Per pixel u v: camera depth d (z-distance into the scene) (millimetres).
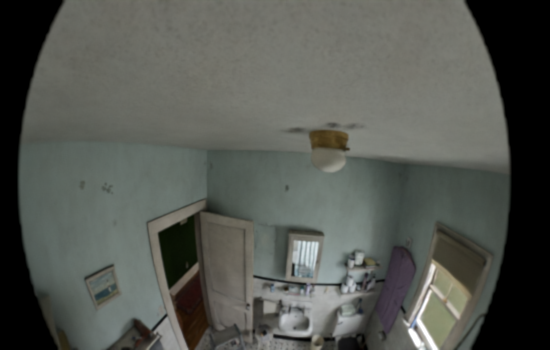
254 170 1949
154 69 160
